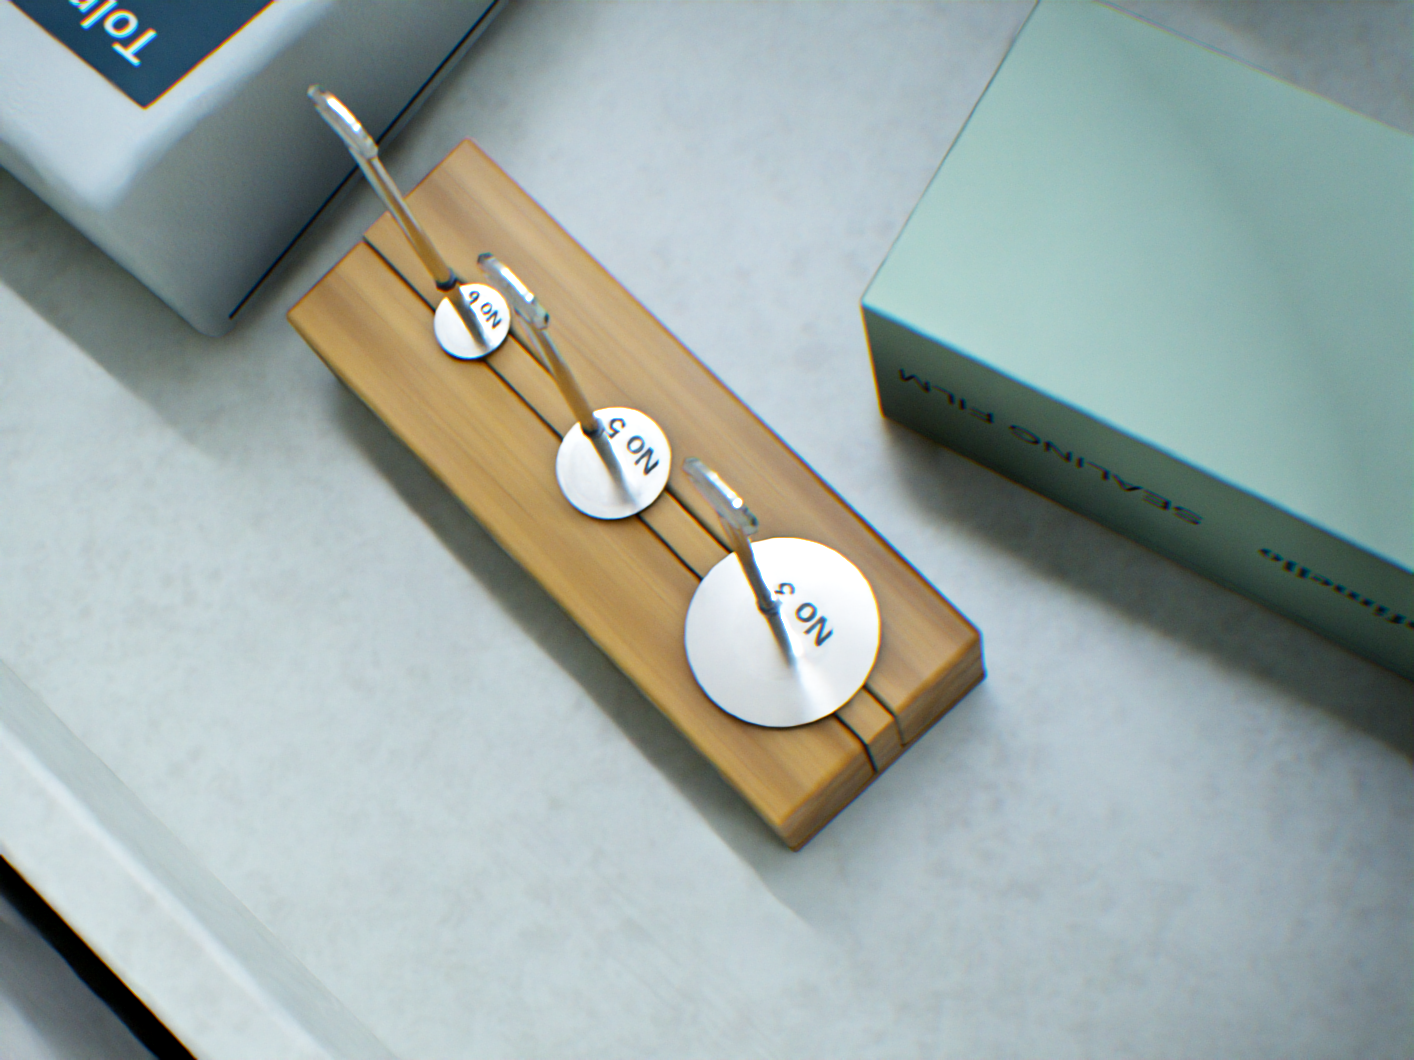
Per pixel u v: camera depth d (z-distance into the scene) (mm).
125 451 524
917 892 465
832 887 469
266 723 506
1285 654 454
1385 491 391
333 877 496
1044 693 464
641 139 504
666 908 477
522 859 486
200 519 517
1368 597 413
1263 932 447
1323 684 451
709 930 474
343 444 511
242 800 504
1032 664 466
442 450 464
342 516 508
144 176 448
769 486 446
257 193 483
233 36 453
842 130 493
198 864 495
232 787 505
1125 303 407
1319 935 444
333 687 503
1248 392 400
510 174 510
